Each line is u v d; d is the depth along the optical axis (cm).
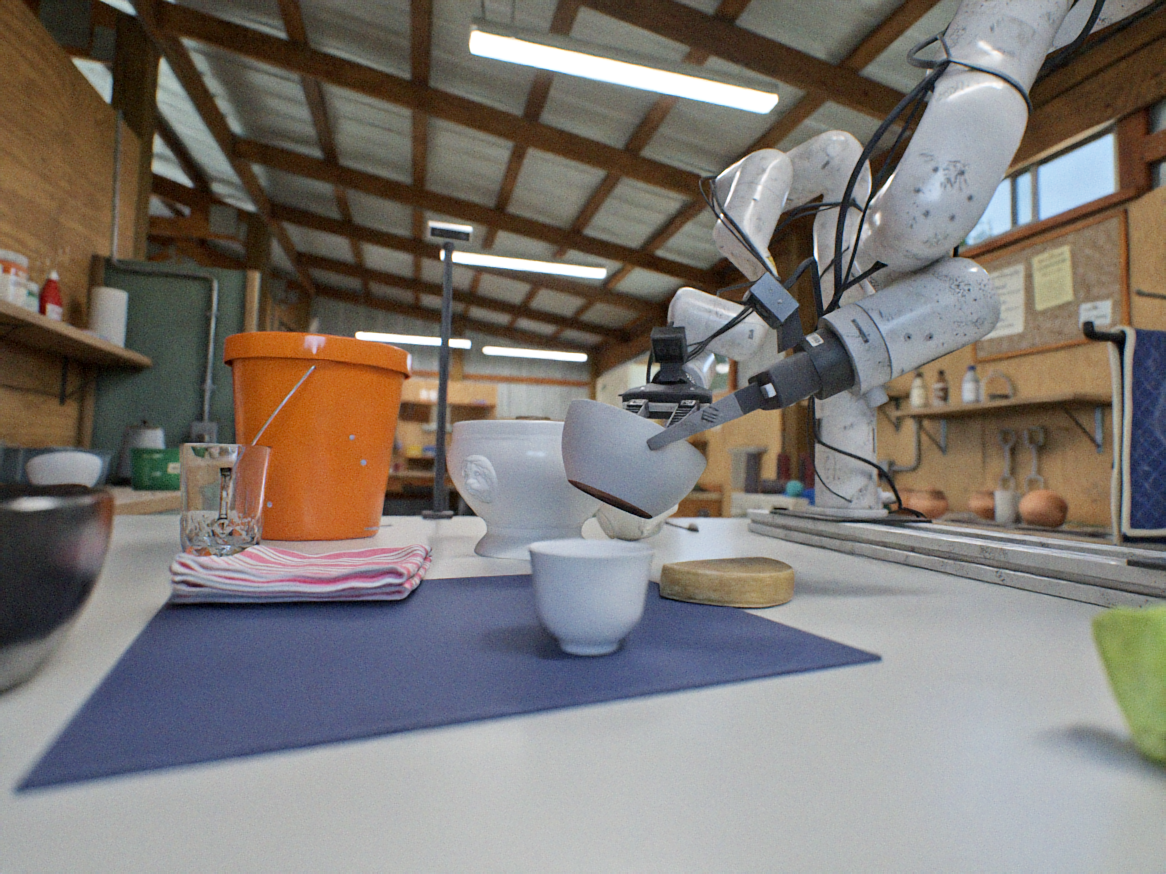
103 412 259.2
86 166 251.6
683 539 104.4
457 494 799.6
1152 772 24.8
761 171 96.3
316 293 779.1
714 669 35.0
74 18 302.9
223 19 308.3
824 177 101.8
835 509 100.3
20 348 215.4
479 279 652.9
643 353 714.7
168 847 18.3
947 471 292.8
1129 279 221.0
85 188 251.6
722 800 21.8
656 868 18.0
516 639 40.0
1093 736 28.2
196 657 34.6
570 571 35.7
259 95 381.5
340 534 90.5
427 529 109.3
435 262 635.8
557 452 74.1
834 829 20.2
